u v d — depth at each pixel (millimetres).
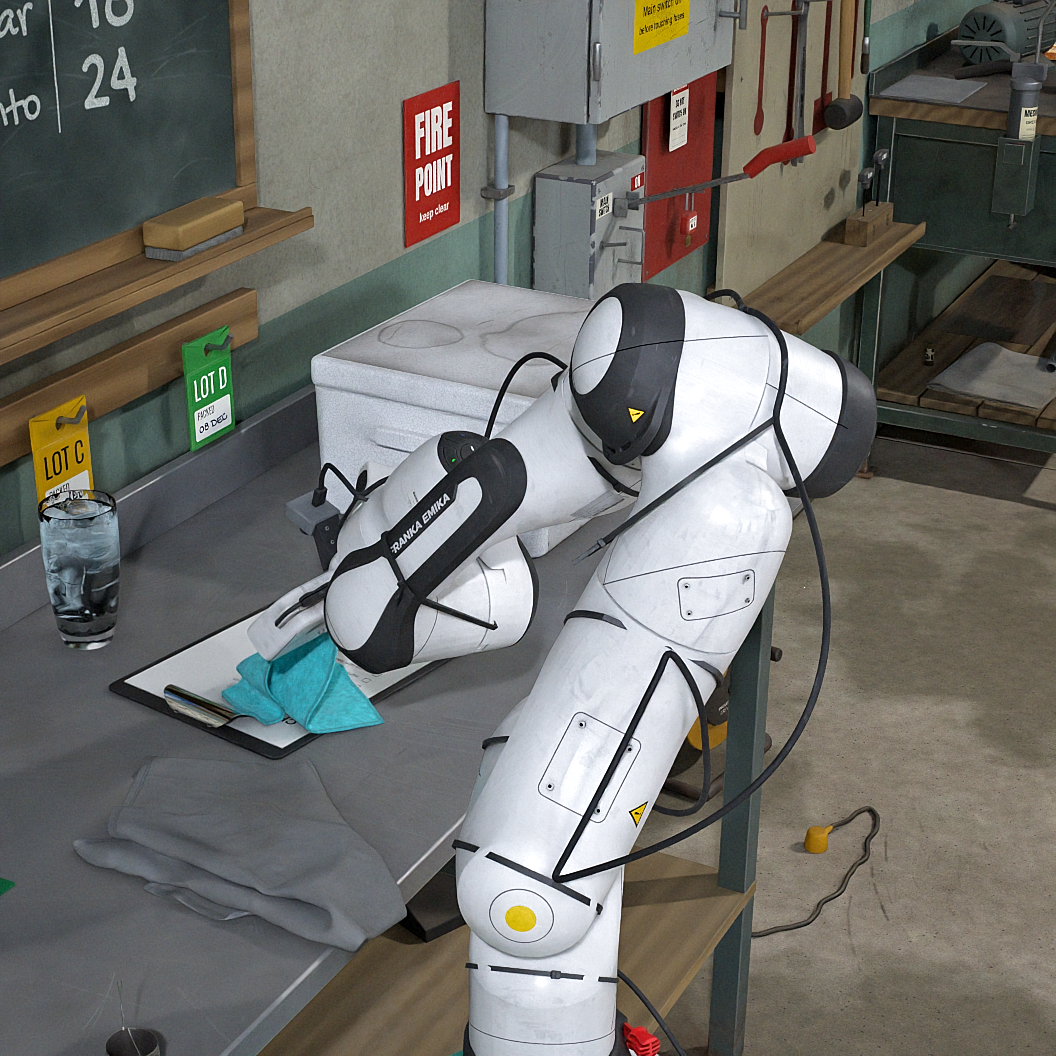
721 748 3651
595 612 1347
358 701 1957
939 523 4578
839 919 3171
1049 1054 2872
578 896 1343
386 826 1768
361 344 2357
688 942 2619
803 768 3590
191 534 2327
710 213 3767
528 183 3063
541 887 1337
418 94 2715
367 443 2321
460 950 2598
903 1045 2889
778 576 4314
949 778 3563
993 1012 2959
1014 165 4292
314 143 2509
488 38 2838
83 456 2118
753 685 2597
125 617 2132
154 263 2159
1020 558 4410
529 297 2527
